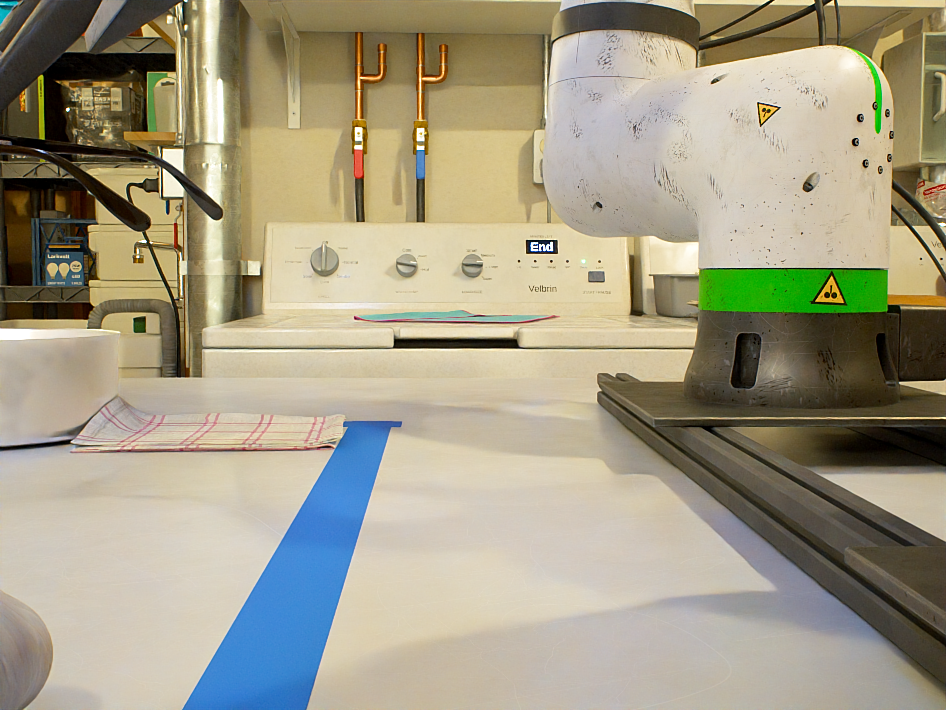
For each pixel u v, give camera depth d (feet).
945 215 7.175
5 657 0.959
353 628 1.333
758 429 3.086
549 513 1.983
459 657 1.233
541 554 1.691
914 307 2.711
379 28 7.126
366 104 7.416
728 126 2.627
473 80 7.437
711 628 1.337
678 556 1.681
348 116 7.416
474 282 6.871
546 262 6.921
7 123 13.124
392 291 6.835
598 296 6.885
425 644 1.276
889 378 2.662
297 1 6.431
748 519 1.870
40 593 1.475
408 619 1.368
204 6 6.910
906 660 1.227
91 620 1.361
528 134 7.478
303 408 3.543
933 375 2.723
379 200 7.463
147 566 1.614
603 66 3.023
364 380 4.499
